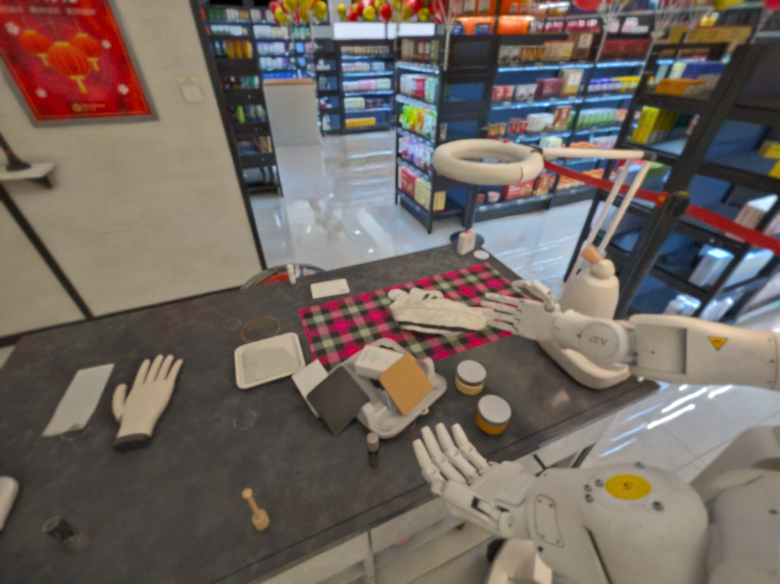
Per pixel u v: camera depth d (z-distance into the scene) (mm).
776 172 1429
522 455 654
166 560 511
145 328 915
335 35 5768
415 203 3256
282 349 843
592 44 2825
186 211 1980
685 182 1688
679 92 1725
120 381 774
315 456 634
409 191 3382
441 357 828
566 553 270
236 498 577
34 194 1681
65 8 1392
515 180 510
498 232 3181
